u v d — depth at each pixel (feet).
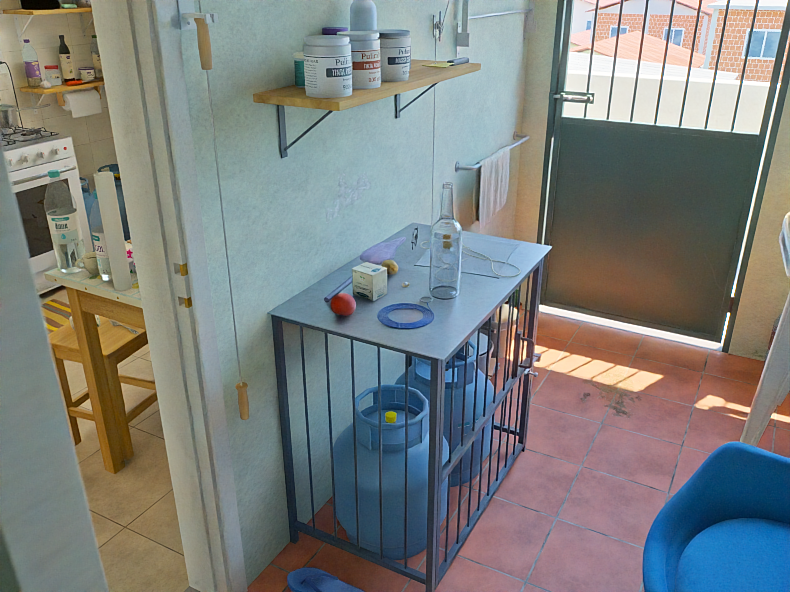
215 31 4.862
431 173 8.407
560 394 9.686
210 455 5.756
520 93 10.613
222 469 5.878
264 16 5.270
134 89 4.571
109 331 8.206
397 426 6.430
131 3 4.362
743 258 10.116
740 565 5.054
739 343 10.591
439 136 8.396
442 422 5.767
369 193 7.194
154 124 4.651
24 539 0.916
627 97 15.032
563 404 9.463
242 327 5.790
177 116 4.665
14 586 0.936
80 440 8.684
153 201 4.877
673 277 10.745
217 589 6.439
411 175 7.951
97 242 6.719
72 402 8.462
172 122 4.638
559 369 10.294
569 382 9.969
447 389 7.539
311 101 5.087
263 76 5.396
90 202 13.882
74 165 12.176
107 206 6.365
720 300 10.533
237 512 6.196
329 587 6.590
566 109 15.743
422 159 8.116
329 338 7.069
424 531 6.783
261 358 6.112
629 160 10.417
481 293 6.396
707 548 5.223
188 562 6.509
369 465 6.530
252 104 5.349
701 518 5.615
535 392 9.732
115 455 8.085
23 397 0.867
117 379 7.978
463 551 7.065
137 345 8.246
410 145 7.781
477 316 5.970
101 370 7.654
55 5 12.873
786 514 5.585
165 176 4.781
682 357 10.616
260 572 6.805
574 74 15.382
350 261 7.099
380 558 6.628
